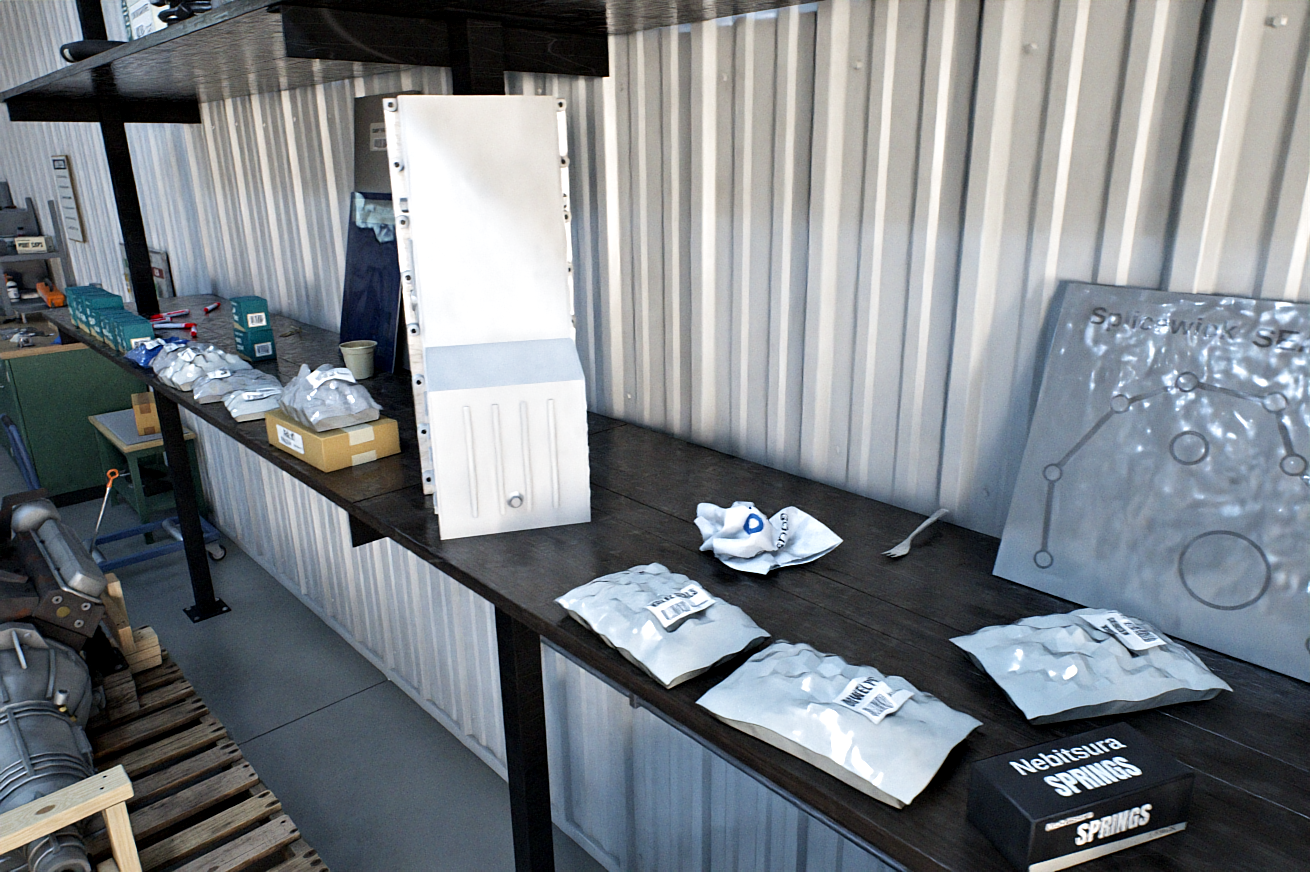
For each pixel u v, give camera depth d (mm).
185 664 3284
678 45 1520
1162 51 993
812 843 1722
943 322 1267
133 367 2367
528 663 1708
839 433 1449
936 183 1224
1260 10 918
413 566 2818
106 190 4682
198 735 2663
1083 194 1088
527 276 1290
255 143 2979
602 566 1177
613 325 1796
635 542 1248
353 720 2940
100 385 4802
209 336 2772
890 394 1360
